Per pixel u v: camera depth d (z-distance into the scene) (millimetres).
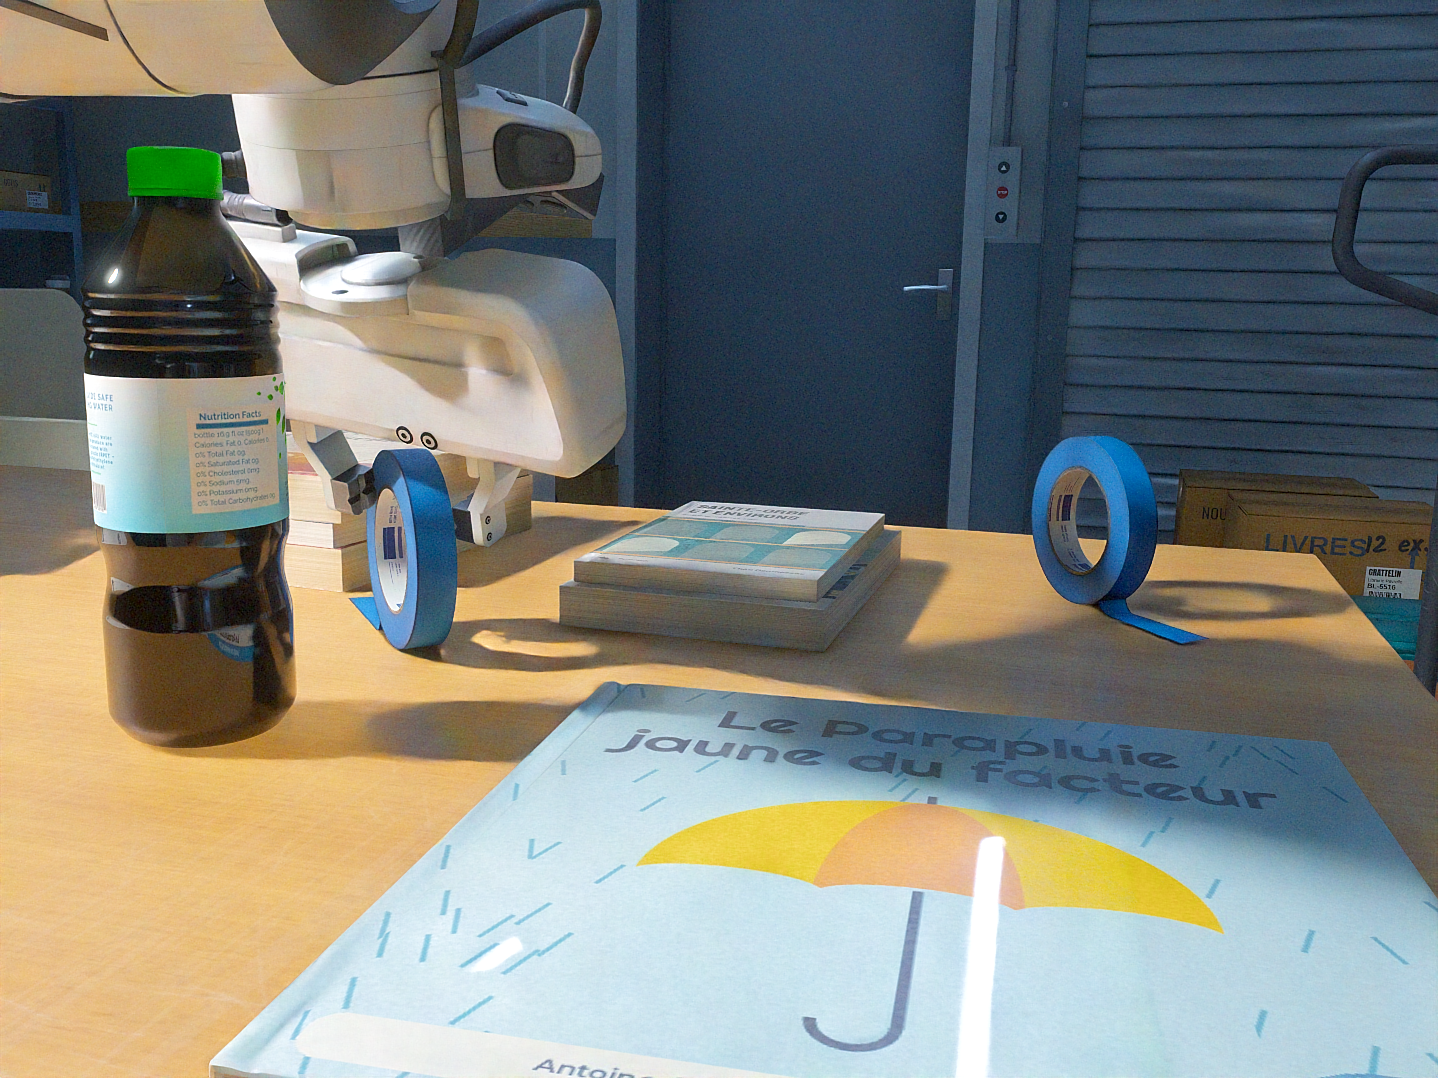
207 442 432
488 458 518
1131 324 3497
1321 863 341
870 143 3920
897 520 4100
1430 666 1829
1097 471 671
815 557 649
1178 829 361
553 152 492
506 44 3902
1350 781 399
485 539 553
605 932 297
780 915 307
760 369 4133
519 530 860
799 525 735
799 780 391
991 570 774
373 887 356
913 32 3832
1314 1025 265
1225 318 3429
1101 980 281
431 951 287
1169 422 3515
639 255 3924
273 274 524
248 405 440
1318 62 3267
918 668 571
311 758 450
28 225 3925
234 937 327
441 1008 265
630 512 943
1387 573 2586
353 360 526
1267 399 3438
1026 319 3640
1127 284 3478
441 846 340
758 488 4204
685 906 310
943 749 420
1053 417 3569
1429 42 3199
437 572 546
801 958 288
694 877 326
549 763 403
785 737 428
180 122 4242
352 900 348
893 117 3889
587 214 617
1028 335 3646
